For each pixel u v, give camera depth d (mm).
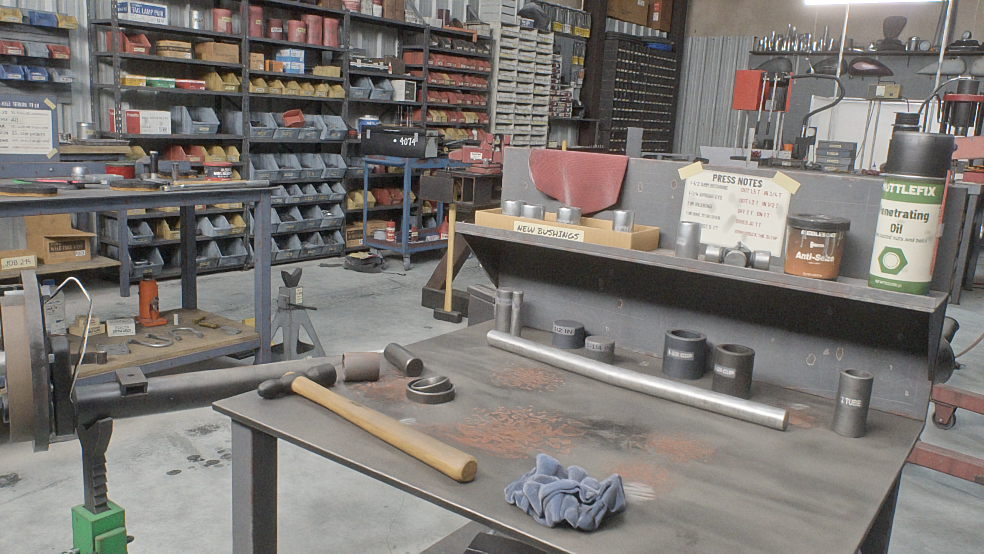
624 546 679
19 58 4635
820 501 782
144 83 4906
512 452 854
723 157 8887
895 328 1021
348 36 6098
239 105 5892
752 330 1132
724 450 892
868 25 10088
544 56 8264
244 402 950
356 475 2669
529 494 718
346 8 6124
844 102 9362
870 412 1041
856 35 10189
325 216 6243
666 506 754
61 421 1504
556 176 1283
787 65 10429
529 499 717
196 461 2703
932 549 2407
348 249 6483
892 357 1028
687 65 11450
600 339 1181
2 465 2595
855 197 1029
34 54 4525
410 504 2495
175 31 5329
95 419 1551
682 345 1118
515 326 1265
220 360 3752
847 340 1058
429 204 7172
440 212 6910
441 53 7426
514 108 7964
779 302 1104
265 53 5993
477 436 890
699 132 11441
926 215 904
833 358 1072
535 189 1314
